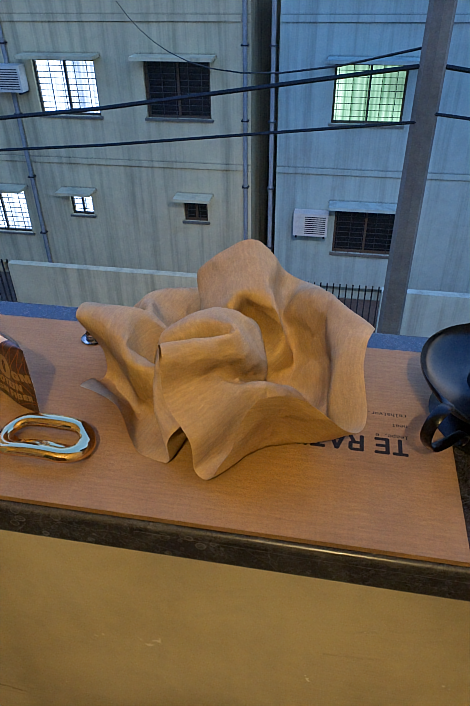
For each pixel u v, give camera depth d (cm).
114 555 42.7
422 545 34.6
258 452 41.1
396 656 43.5
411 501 37.3
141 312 44.8
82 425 41.4
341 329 41.8
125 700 56.7
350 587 39.7
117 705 57.7
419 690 45.7
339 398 39.5
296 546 35.3
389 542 34.8
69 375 48.8
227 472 39.6
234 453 36.8
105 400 46.0
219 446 39.5
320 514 36.6
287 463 40.2
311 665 46.5
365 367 49.1
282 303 51.2
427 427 35.4
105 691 56.4
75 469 40.1
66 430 41.7
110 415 44.6
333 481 38.8
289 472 39.5
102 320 43.7
